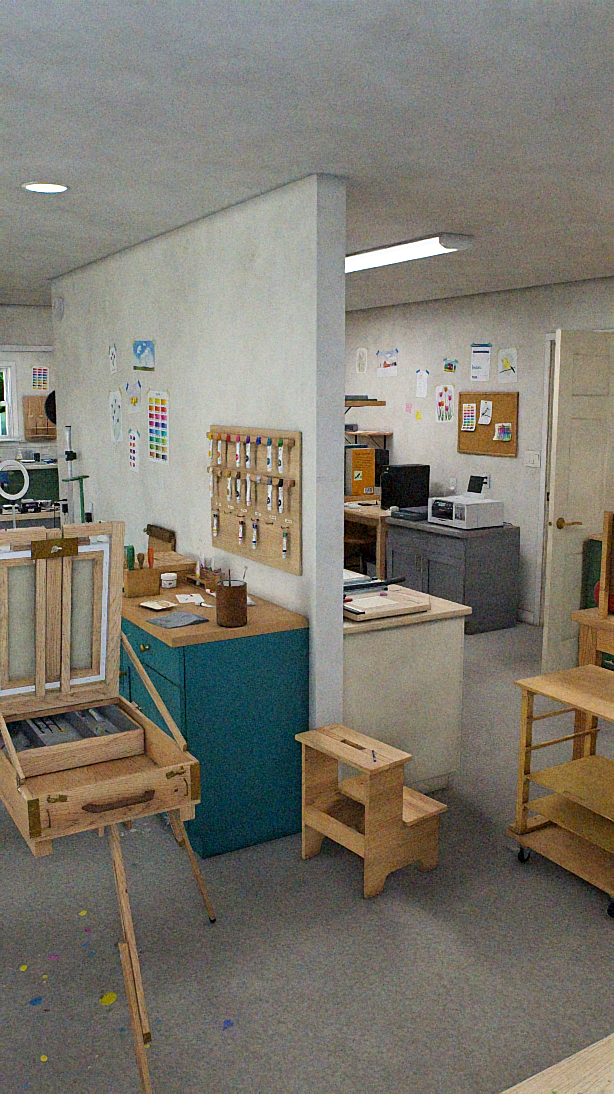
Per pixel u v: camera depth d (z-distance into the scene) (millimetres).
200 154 2824
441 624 3748
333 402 3244
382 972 2644
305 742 3197
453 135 2608
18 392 10218
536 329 6370
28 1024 2408
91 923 2890
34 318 7682
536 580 6573
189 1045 2336
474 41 1891
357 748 3154
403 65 2039
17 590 2313
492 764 4151
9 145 2689
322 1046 2334
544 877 3167
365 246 4644
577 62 2004
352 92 2231
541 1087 1021
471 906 2990
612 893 2881
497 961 2691
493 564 6392
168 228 4116
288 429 3396
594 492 5241
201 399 4048
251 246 3523
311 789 3275
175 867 3245
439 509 6503
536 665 5660
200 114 2409
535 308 6360
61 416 6002
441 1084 2196
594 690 3102
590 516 5251
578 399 5053
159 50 1943
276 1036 2372
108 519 5326
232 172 3062
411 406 7692
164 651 3253
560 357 4929
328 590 3351
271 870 3226
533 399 6458
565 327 6137
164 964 2681
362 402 3403
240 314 3652
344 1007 2489
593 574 5174
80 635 2450
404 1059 2285
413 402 7663
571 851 3137
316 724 3412
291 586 3480
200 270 3944
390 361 7890
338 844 3415
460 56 1979
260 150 2780
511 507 6751
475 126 2515
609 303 5795
